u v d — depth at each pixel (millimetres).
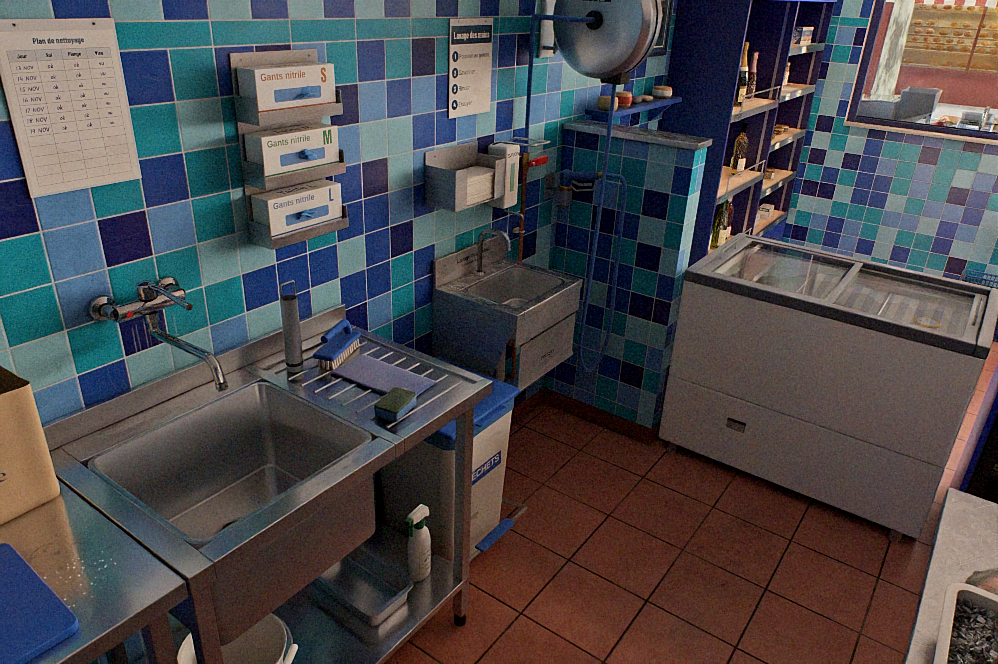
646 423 3139
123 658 1775
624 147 2770
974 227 4437
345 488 1500
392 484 2361
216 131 1650
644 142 2715
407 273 2354
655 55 3348
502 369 2597
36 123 1340
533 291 2683
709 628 2273
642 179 2770
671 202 2731
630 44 2367
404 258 2320
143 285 1539
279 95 1673
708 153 3564
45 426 1504
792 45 4221
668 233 2781
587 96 2977
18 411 1288
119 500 1394
